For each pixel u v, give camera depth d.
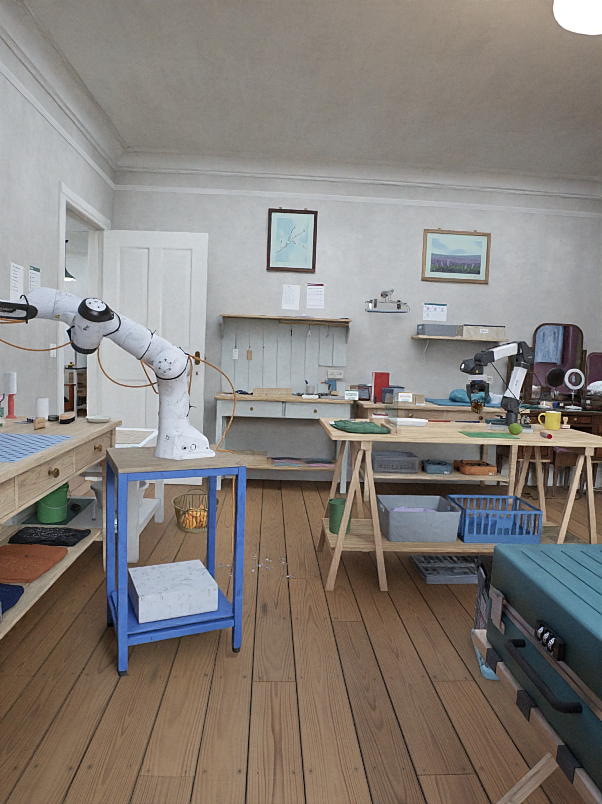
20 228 2.799
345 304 4.594
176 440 1.890
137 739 1.476
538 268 4.650
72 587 2.414
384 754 1.458
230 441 4.650
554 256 4.648
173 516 3.535
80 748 1.428
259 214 4.489
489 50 2.702
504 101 3.243
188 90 3.278
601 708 0.742
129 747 1.443
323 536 2.994
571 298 4.689
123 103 3.477
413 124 3.646
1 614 1.665
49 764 1.362
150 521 3.406
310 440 4.685
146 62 2.956
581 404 4.591
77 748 1.427
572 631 0.829
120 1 2.415
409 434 2.468
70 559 2.203
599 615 0.827
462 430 2.679
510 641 0.977
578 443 2.450
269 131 3.868
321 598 2.419
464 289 4.634
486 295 4.648
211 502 2.214
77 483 4.266
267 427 4.655
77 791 1.281
